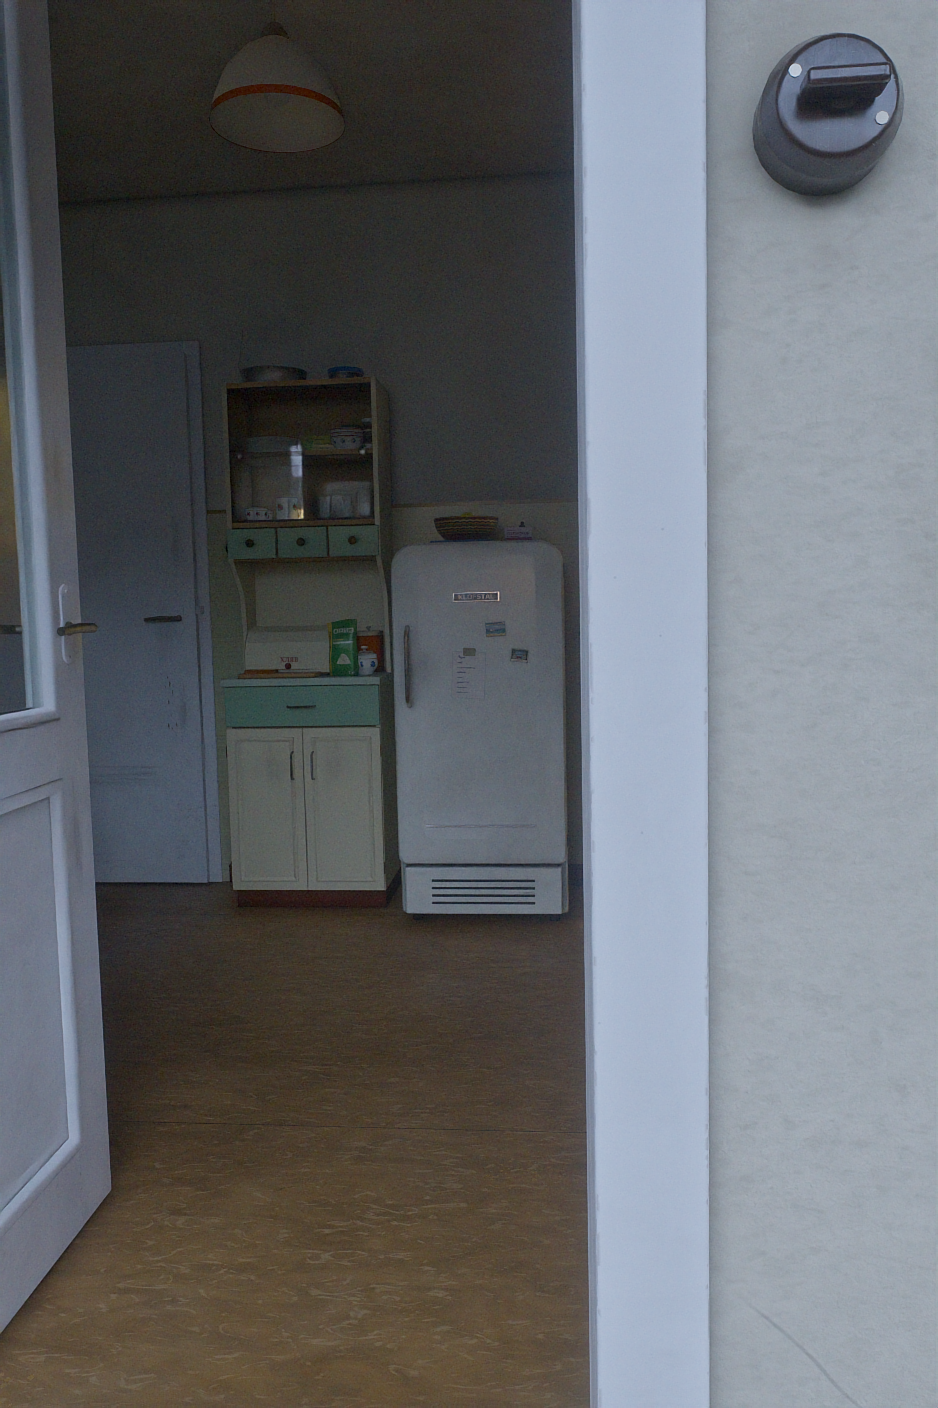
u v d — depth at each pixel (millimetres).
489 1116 2233
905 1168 582
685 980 572
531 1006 2837
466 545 3414
